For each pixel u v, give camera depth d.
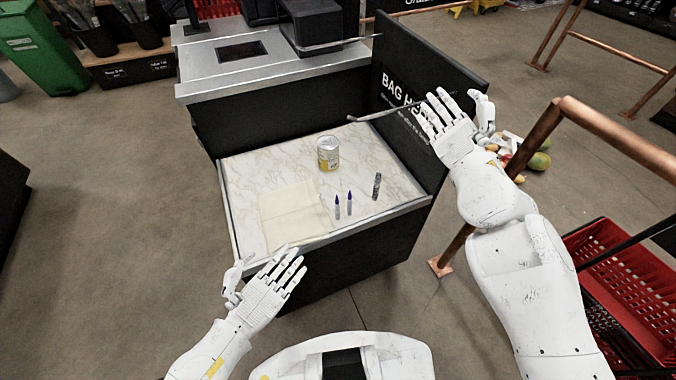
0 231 1.320
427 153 0.794
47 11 2.821
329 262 0.885
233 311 0.447
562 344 0.259
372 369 0.678
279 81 0.848
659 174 0.463
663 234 0.582
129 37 2.386
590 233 1.060
